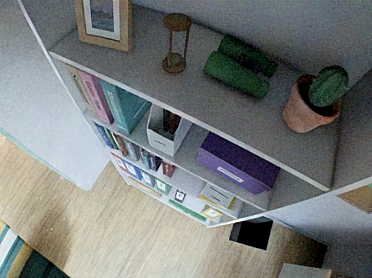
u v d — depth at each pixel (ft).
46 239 5.010
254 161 2.005
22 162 5.798
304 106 1.155
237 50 1.491
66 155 3.868
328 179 1.296
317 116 1.134
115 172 6.067
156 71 1.506
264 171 1.973
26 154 5.923
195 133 2.517
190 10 1.707
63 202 5.508
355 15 1.067
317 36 1.354
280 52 1.650
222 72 1.405
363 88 1.321
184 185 3.313
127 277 4.923
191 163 2.359
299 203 1.634
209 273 5.188
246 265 5.352
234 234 5.179
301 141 1.394
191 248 5.429
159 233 5.509
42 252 4.840
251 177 1.938
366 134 1.109
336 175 1.270
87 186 5.345
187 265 5.228
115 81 1.446
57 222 5.253
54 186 5.655
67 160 3.972
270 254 5.525
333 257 5.218
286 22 1.398
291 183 1.955
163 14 1.826
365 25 1.076
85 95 2.049
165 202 5.598
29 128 2.653
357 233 4.009
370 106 1.162
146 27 1.718
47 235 5.058
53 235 5.087
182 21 1.171
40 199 5.435
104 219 5.482
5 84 1.962
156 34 1.686
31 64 2.193
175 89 1.453
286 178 2.141
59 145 3.524
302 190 1.663
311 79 1.290
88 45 1.569
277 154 1.330
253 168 1.974
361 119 1.223
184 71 1.532
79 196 5.645
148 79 1.467
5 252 4.606
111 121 2.405
